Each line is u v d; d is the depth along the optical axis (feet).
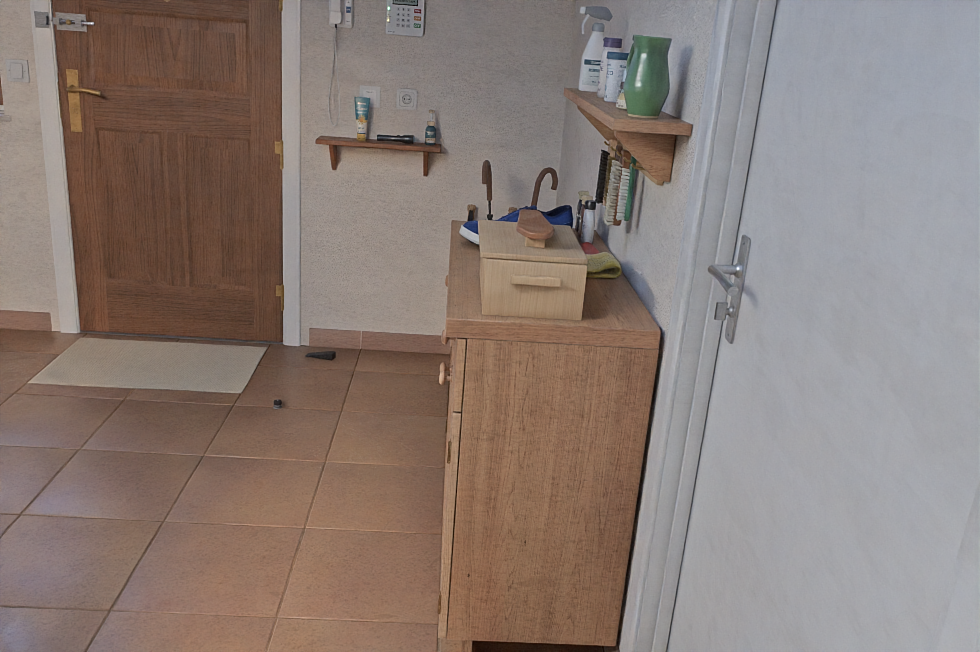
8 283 12.226
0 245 12.045
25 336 12.204
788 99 4.342
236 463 9.248
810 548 3.784
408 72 11.457
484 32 11.322
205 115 11.564
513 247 5.708
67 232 11.985
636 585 5.901
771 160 4.525
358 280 12.373
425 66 11.439
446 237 12.207
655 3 6.551
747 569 4.521
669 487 5.552
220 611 6.970
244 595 7.182
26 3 11.033
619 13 8.038
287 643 6.675
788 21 4.404
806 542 3.828
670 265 5.650
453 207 12.069
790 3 4.391
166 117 11.556
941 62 2.981
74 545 7.661
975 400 2.679
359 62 11.396
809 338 3.924
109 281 12.275
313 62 11.378
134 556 7.573
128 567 7.420
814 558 3.739
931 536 2.872
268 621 6.898
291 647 6.636
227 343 12.520
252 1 11.116
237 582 7.338
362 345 12.666
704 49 5.158
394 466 9.441
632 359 5.678
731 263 5.032
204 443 9.619
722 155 4.863
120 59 11.306
